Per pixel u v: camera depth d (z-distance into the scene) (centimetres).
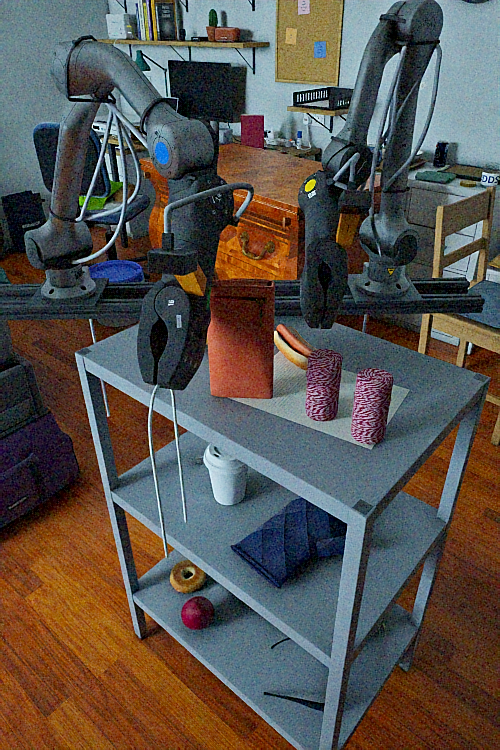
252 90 335.6
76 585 157.8
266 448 75.1
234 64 336.2
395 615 127.8
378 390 70.4
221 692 132.6
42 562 164.6
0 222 379.0
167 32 340.3
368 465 72.1
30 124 371.2
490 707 129.4
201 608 122.6
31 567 163.1
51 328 289.8
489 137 260.0
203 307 68.9
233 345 78.9
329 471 71.2
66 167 88.7
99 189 283.9
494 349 194.4
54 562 164.6
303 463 72.5
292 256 200.7
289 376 90.2
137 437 213.7
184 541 102.7
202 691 132.8
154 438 213.2
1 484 166.1
